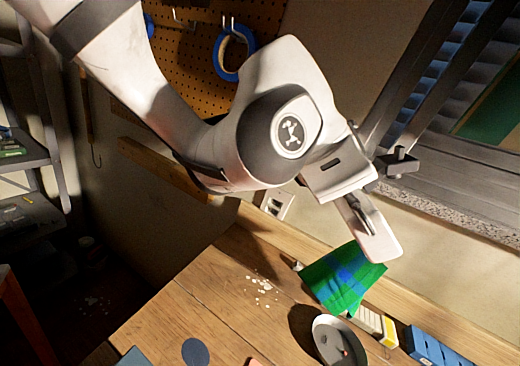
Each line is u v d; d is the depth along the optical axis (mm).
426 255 441
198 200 707
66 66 945
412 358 428
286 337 406
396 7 345
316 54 425
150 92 236
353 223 227
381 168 266
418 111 407
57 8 139
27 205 1043
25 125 990
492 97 290
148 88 234
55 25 148
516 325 400
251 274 517
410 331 459
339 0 379
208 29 508
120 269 1380
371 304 523
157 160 754
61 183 875
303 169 255
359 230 226
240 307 437
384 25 359
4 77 852
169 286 440
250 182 201
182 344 356
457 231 400
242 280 496
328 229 538
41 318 1052
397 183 433
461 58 357
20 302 477
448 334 451
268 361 364
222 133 201
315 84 217
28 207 1033
